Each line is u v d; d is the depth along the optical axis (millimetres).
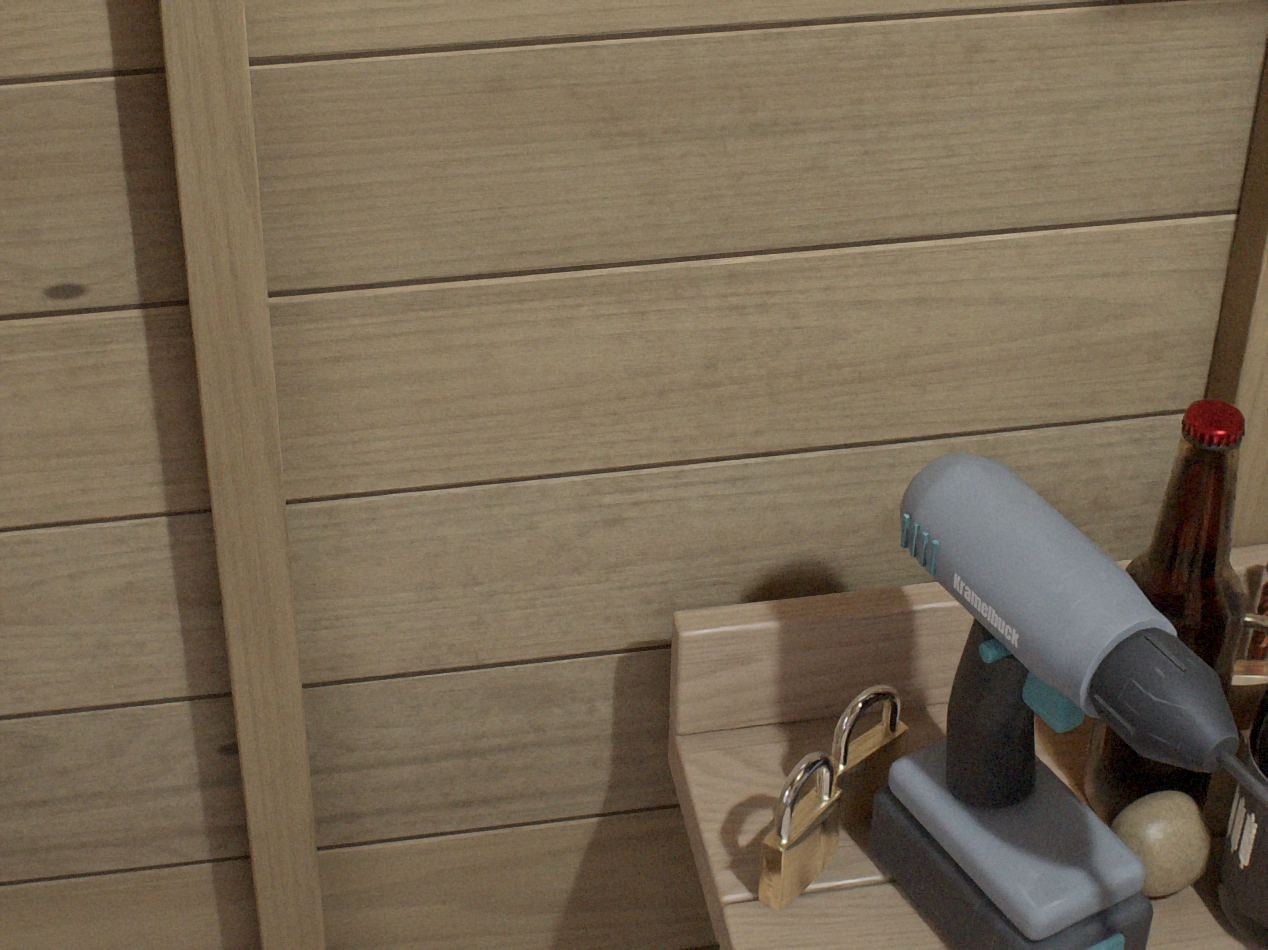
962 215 1143
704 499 1210
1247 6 1108
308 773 1217
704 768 1202
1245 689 1208
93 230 1060
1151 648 961
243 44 985
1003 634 1007
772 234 1129
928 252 1151
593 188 1097
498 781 1293
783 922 1120
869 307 1162
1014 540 1009
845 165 1115
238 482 1107
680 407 1174
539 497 1189
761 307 1150
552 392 1155
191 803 1261
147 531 1156
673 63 1068
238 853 1287
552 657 1251
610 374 1155
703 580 1240
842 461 1213
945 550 1031
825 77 1087
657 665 1267
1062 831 1081
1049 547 1002
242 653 1164
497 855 1323
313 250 1087
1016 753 1078
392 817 1293
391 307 1111
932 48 1089
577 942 1375
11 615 1169
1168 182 1155
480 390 1146
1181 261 1182
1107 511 1266
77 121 1029
